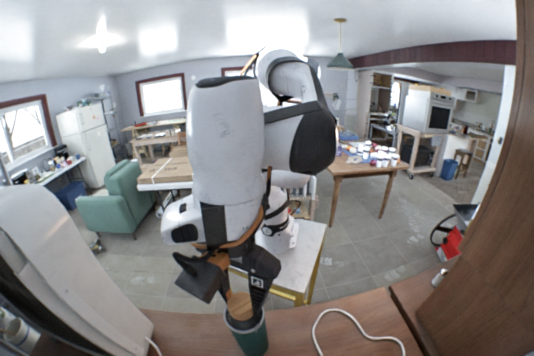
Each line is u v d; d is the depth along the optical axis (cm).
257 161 19.5
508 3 44.2
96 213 156.6
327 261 165.7
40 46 85.5
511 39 82.0
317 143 22.3
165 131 325.3
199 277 17.9
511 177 20.7
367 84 471.1
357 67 431.3
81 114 233.1
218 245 19.8
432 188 275.3
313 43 323.5
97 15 94.8
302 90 31.9
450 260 60.5
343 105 536.2
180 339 40.7
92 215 157.1
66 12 66.4
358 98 530.6
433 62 217.6
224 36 260.4
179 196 272.7
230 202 18.6
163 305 118.6
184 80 451.4
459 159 307.1
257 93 18.0
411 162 304.4
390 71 439.0
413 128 289.5
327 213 234.7
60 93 225.4
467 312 26.0
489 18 74.6
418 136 276.7
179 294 130.5
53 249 16.5
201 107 16.0
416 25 155.6
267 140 23.9
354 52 373.5
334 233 200.6
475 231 29.2
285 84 37.2
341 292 133.8
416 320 42.2
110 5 89.7
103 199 154.6
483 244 26.5
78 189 237.0
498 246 22.5
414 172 303.7
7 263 9.4
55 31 80.2
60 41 101.5
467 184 277.9
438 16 115.6
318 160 23.5
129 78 420.5
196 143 17.0
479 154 367.7
